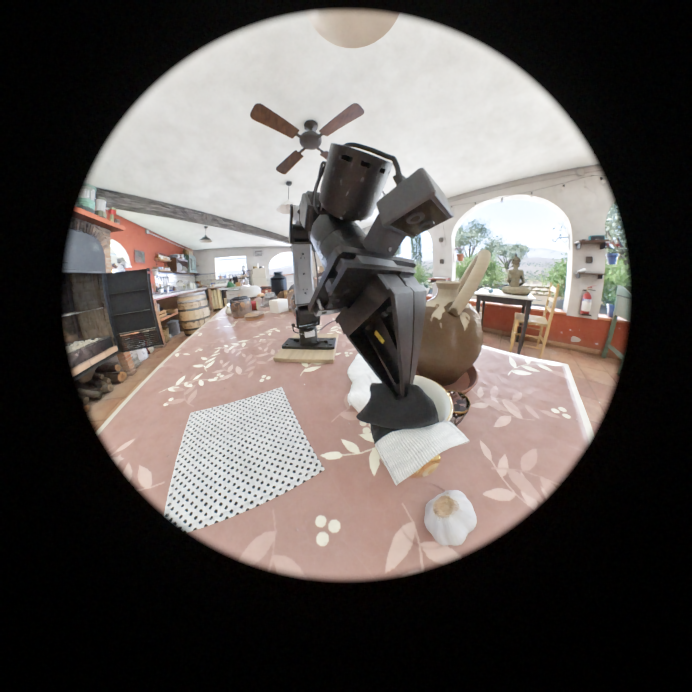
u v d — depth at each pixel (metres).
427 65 0.356
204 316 2.389
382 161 0.093
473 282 0.204
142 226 1.521
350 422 0.213
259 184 1.643
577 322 0.802
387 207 0.090
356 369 0.358
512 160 0.902
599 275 0.558
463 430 0.158
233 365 0.368
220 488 0.082
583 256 0.703
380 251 0.115
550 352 0.972
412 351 0.106
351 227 0.143
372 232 0.115
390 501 0.089
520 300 1.087
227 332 0.631
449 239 2.301
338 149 0.090
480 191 1.660
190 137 0.630
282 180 1.664
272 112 0.577
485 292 1.487
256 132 0.840
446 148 1.059
